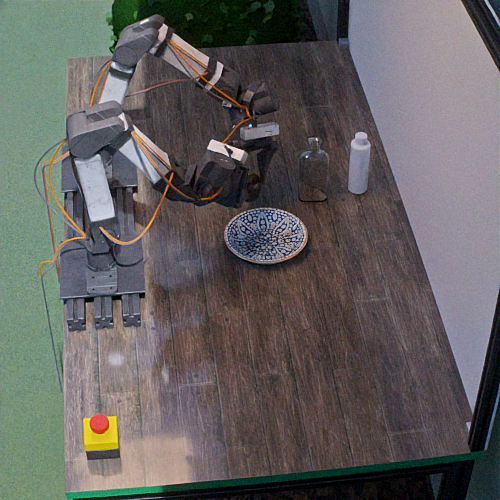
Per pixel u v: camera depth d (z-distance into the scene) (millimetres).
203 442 2309
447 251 2479
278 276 2679
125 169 2908
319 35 4826
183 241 2771
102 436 2249
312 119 3153
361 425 2342
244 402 2390
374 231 2800
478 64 2123
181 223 2821
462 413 2363
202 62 2663
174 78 3309
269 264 2710
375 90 3100
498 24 1975
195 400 2394
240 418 2357
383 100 3009
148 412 2368
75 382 2428
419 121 2634
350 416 2361
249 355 2491
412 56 2642
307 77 3313
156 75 3321
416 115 2658
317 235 2789
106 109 2379
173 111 3182
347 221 2828
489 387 2152
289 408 2378
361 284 2659
